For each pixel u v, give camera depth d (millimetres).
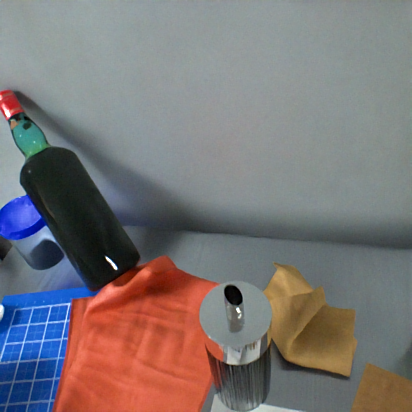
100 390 423
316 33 390
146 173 569
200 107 475
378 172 490
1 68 490
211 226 621
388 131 448
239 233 620
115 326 477
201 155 526
